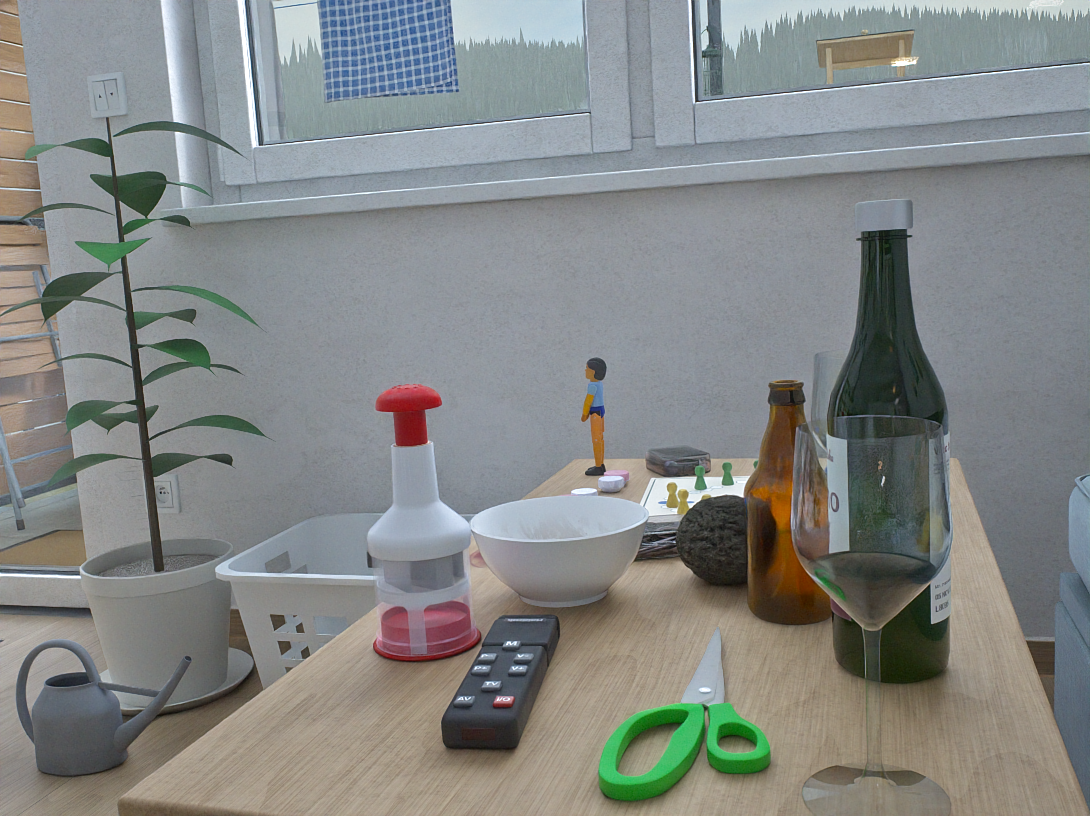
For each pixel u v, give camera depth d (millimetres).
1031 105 1714
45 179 2253
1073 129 1720
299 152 2081
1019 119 1740
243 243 2056
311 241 2015
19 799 1550
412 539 748
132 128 1791
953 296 1715
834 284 1763
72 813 1499
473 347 1957
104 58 2079
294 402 2077
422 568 773
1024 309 1689
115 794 1547
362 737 642
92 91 2088
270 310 2062
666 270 1837
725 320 1822
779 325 1798
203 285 2094
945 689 659
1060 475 1711
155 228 2105
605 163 1938
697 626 795
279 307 2055
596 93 1904
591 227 1862
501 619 769
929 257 1716
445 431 1998
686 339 1845
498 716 612
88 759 1609
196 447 2155
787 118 1820
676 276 1834
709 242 1809
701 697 655
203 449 2151
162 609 1802
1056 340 1682
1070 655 1215
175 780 601
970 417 1735
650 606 846
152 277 2124
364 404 2036
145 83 2063
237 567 1765
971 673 680
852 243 1746
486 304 1937
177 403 2152
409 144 2016
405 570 763
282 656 1851
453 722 614
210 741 649
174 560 1970
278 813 558
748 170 1740
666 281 1840
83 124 2115
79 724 1601
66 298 1763
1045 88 1704
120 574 1898
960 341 1722
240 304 2078
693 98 1863
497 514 930
